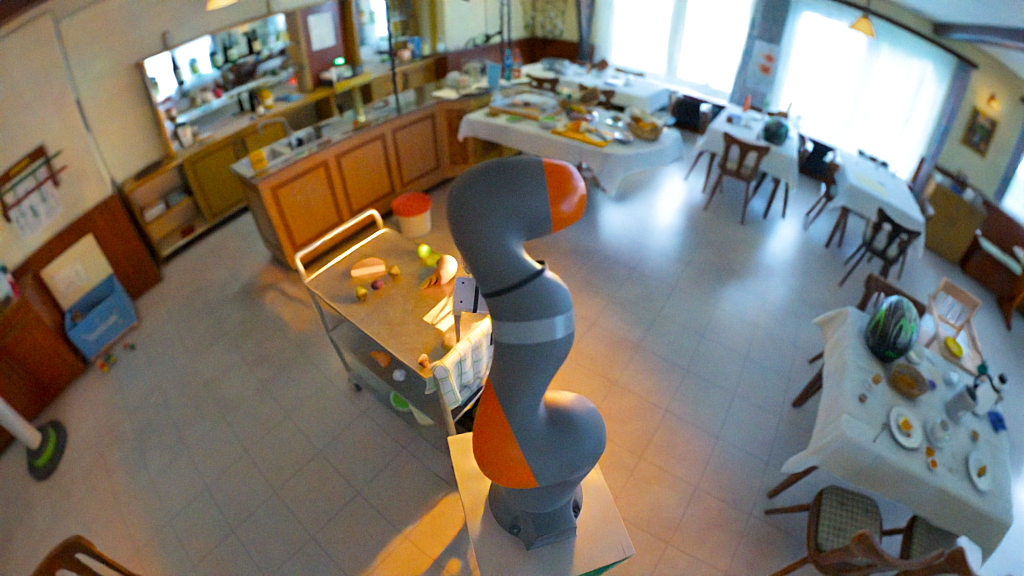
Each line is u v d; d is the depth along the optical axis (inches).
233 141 123.62
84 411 70.34
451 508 65.43
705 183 145.13
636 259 116.72
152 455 65.85
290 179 95.34
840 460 43.42
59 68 52.15
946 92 95.06
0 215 50.62
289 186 95.85
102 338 84.36
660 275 111.41
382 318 54.02
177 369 84.94
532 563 31.95
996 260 97.17
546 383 24.09
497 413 24.15
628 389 83.93
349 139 105.03
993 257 98.09
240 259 119.80
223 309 102.02
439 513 64.64
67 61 62.19
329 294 57.62
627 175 157.46
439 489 68.10
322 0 135.40
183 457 67.11
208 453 68.91
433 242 123.28
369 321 53.60
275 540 57.63
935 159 112.27
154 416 73.56
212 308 102.30
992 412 36.98
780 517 59.19
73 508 49.69
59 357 70.32
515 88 142.94
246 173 89.79
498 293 23.04
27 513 42.45
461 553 59.28
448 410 50.79
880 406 43.98
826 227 134.87
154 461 64.87
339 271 61.56
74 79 67.88
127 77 85.85
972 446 34.36
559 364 24.23
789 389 80.94
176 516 56.80
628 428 76.98
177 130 110.43
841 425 43.21
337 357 90.42
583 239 123.92
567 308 24.02
